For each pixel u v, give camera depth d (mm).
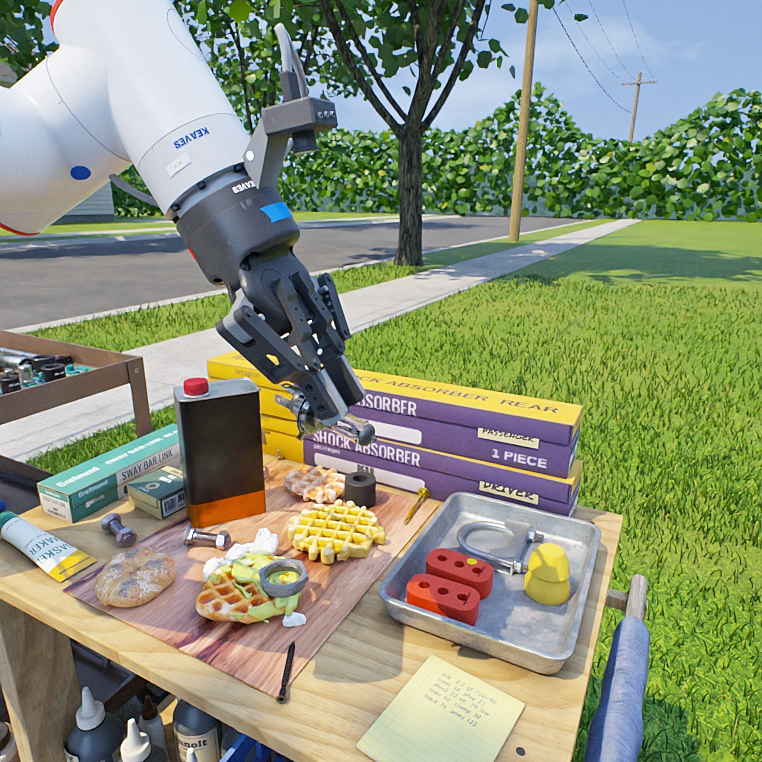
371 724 502
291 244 410
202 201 364
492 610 637
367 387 880
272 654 575
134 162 378
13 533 738
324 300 450
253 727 501
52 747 871
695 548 1883
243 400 764
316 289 449
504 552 711
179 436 777
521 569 695
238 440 777
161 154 359
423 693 529
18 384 902
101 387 988
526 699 529
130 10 347
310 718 507
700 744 1236
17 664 798
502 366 3954
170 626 611
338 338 431
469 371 3853
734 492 2256
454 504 819
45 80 360
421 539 715
